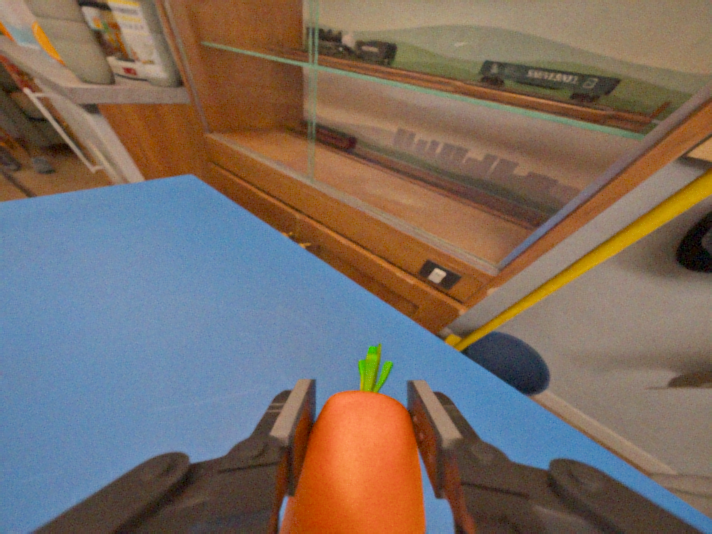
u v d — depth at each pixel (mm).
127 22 541
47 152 1933
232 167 723
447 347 352
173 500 50
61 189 1672
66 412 243
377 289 595
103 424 240
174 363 290
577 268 354
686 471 757
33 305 323
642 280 543
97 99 582
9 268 362
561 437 281
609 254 321
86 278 365
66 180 1765
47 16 482
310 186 537
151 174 764
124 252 414
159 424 245
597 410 835
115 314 328
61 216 464
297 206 621
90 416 243
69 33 507
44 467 213
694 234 442
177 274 392
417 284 479
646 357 634
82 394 256
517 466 59
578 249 586
